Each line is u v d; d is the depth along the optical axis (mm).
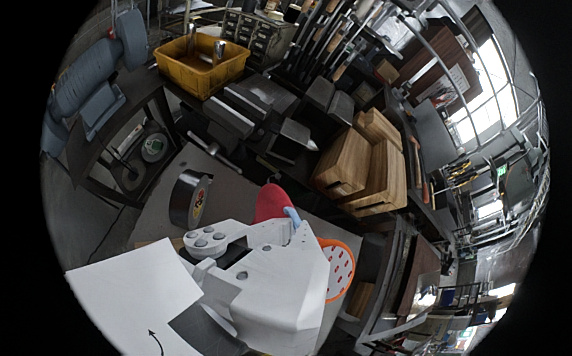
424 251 427
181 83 448
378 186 411
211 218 293
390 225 487
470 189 1158
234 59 477
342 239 406
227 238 59
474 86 635
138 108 322
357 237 430
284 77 726
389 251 415
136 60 203
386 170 410
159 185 260
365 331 227
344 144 463
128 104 274
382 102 1575
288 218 122
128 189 493
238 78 633
